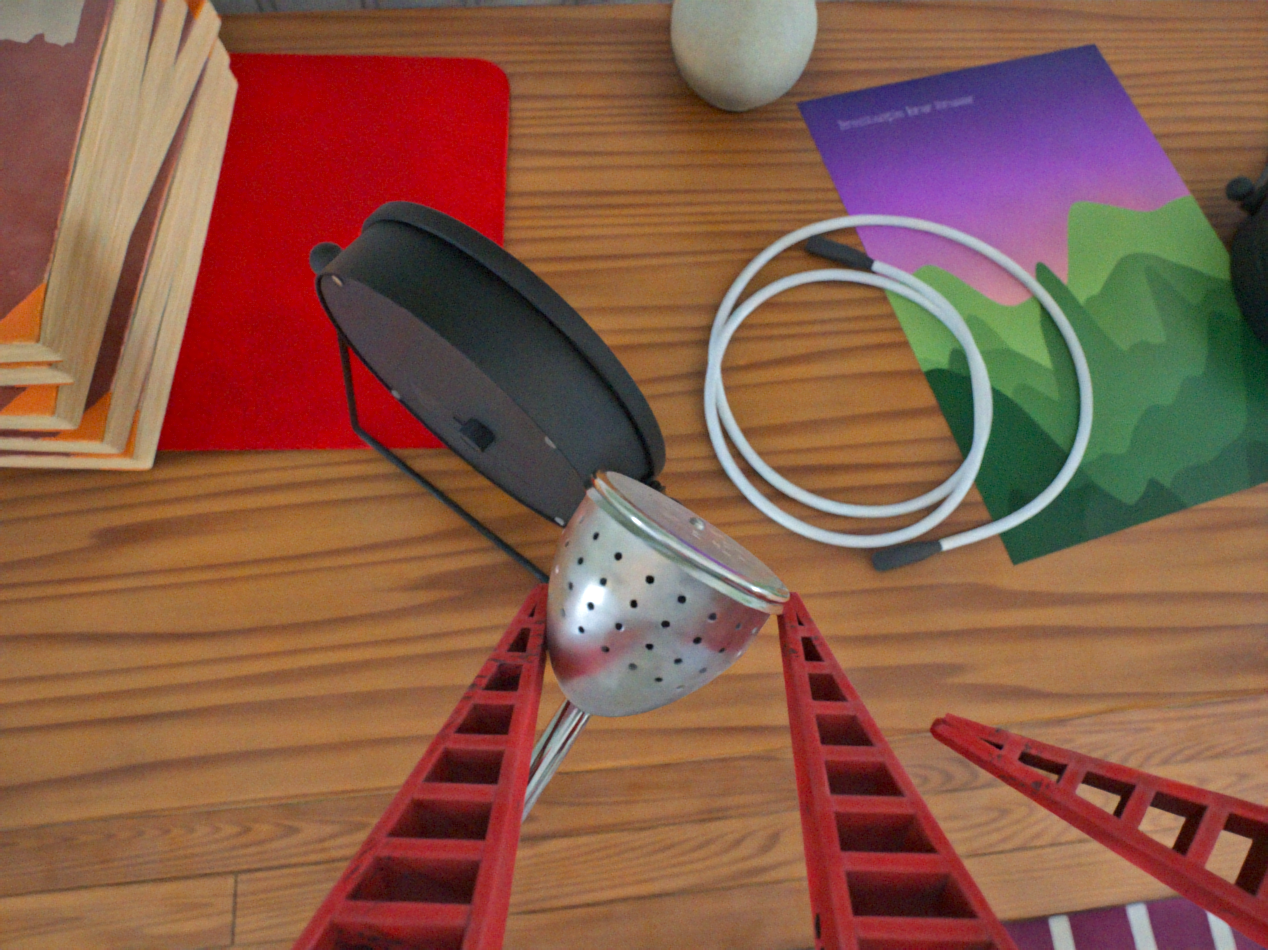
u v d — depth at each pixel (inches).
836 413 16.94
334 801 42.49
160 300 15.58
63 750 13.78
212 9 16.91
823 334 17.56
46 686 14.11
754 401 16.91
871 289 18.04
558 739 6.86
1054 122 20.06
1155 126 20.28
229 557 15.09
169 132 16.07
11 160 12.44
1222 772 46.06
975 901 4.87
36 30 13.35
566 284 17.55
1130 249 18.89
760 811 43.75
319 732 14.17
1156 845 5.45
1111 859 44.06
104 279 13.82
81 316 12.88
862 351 17.49
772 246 18.00
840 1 21.01
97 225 13.35
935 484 16.55
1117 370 17.75
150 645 14.46
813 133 19.41
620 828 43.00
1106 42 21.16
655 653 6.08
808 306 17.78
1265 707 47.51
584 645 6.24
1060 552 16.23
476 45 19.66
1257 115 20.66
